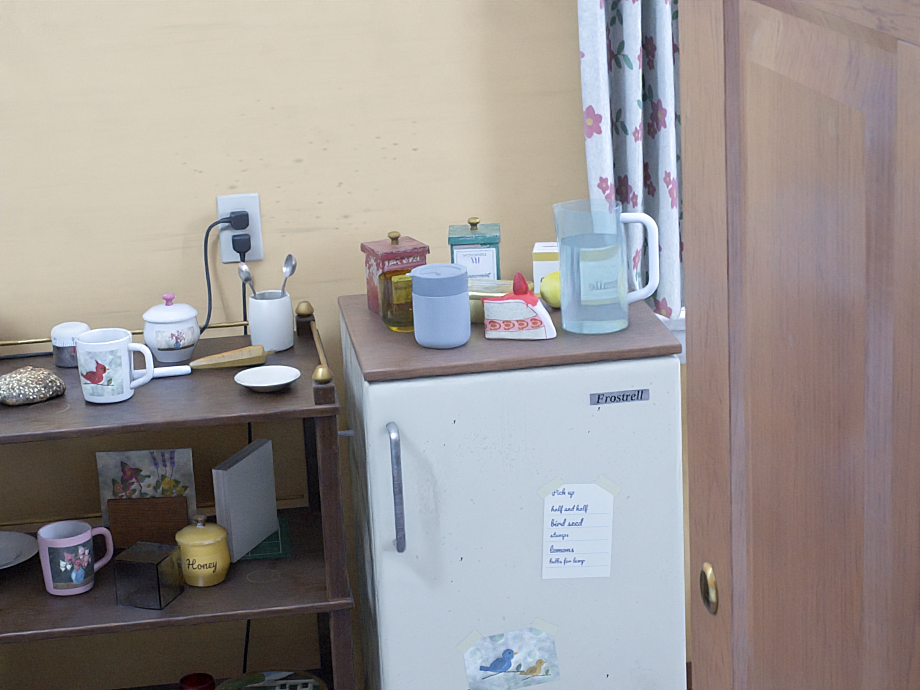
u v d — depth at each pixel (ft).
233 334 11.794
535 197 11.826
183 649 12.252
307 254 11.732
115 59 11.302
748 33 4.687
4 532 11.628
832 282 4.256
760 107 4.612
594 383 10.386
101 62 11.296
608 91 11.408
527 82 11.646
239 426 11.941
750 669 5.186
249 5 11.325
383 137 11.616
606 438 10.471
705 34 4.960
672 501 10.610
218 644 12.273
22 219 11.460
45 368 11.203
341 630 10.703
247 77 11.426
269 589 10.821
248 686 11.477
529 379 10.334
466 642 10.656
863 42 4.014
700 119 5.070
